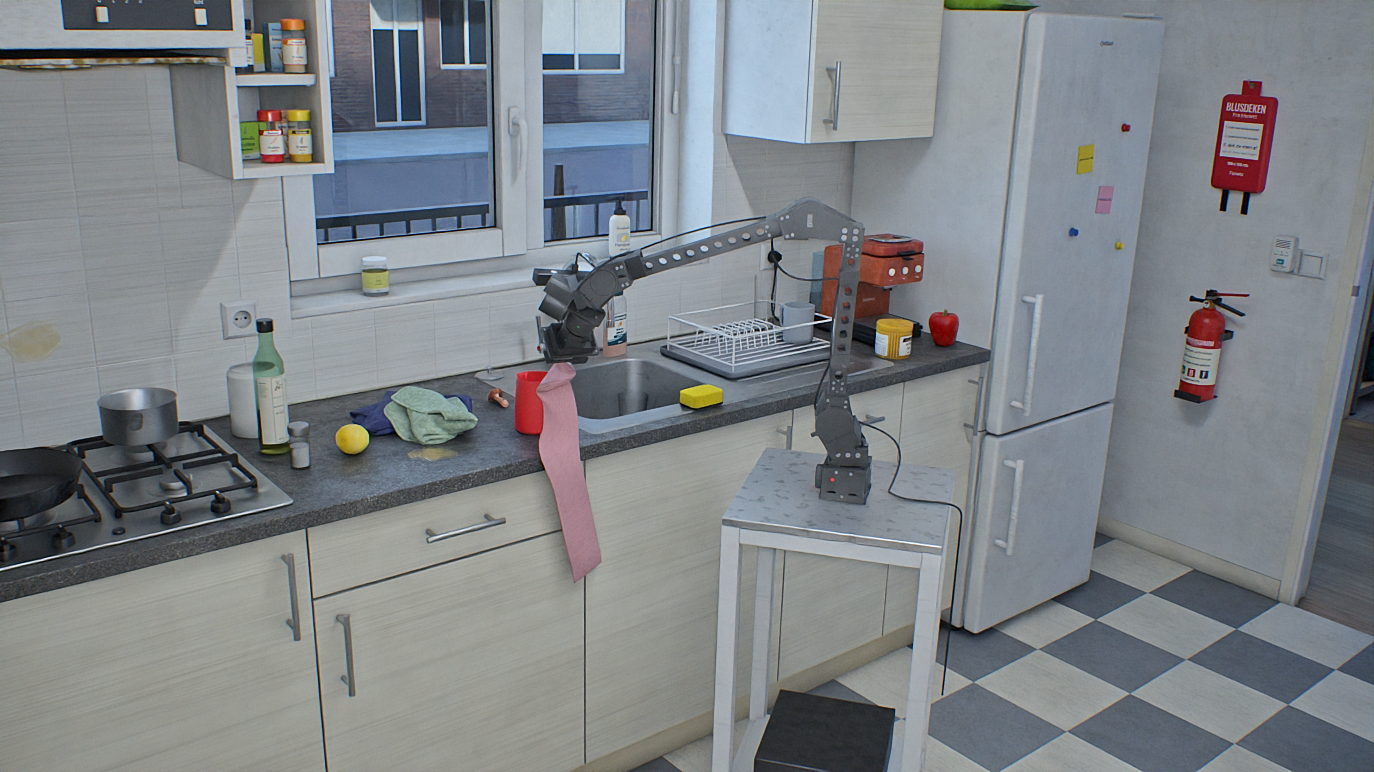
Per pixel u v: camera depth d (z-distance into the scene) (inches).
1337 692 128.12
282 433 90.46
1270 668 132.91
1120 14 152.90
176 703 79.13
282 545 81.22
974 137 124.39
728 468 106.95
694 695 111.77
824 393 88.14
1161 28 128.93
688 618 108.59
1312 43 134.72
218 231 95.22
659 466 101.57
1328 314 138.58
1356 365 219.58
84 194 88.18
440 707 93.26
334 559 84.04
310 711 85.88
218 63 76.84
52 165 86.30
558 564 97.22
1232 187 144.03
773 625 116.49
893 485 92.33
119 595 74.87
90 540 74.71
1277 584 148.73
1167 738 119.20
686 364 118.52
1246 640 139.09
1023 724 121.26
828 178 137.62
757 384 112.52
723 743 91.01
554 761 102.50
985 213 124.95
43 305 88.30
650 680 107.50
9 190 84.90
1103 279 134.04
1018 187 121.14
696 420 101.59
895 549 82.65
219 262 95.90
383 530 85.99
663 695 109.08
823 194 137.76
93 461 87.90
